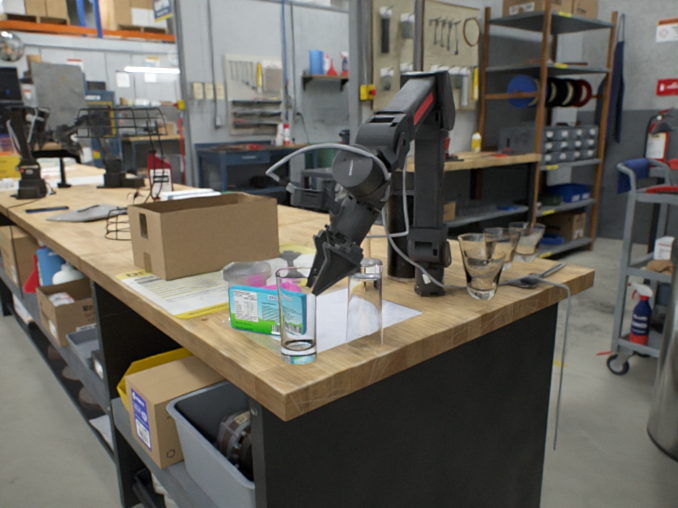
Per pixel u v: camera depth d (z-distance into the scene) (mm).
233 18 5439
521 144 3978
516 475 1402
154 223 1233
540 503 1649
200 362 1402
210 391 1259
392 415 1022
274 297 905
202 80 5348
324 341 902
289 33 5887
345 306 1068
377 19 3319
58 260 2313
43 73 6733
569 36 4817
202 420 1254
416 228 1064
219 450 1195
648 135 4692
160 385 1284
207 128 5475
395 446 1045
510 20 3847
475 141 4033
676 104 4487
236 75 5499
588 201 4462
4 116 5190
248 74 5627
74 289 2192
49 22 9844
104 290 1484
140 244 1325
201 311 1045
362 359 833
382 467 1031
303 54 6052
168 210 1422
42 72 6724
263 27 5672
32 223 1999
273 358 841
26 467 1859
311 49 6108
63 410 2223
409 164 3124
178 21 5088
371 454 1003
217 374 1335
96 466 1858
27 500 1696
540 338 1349
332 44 6283
